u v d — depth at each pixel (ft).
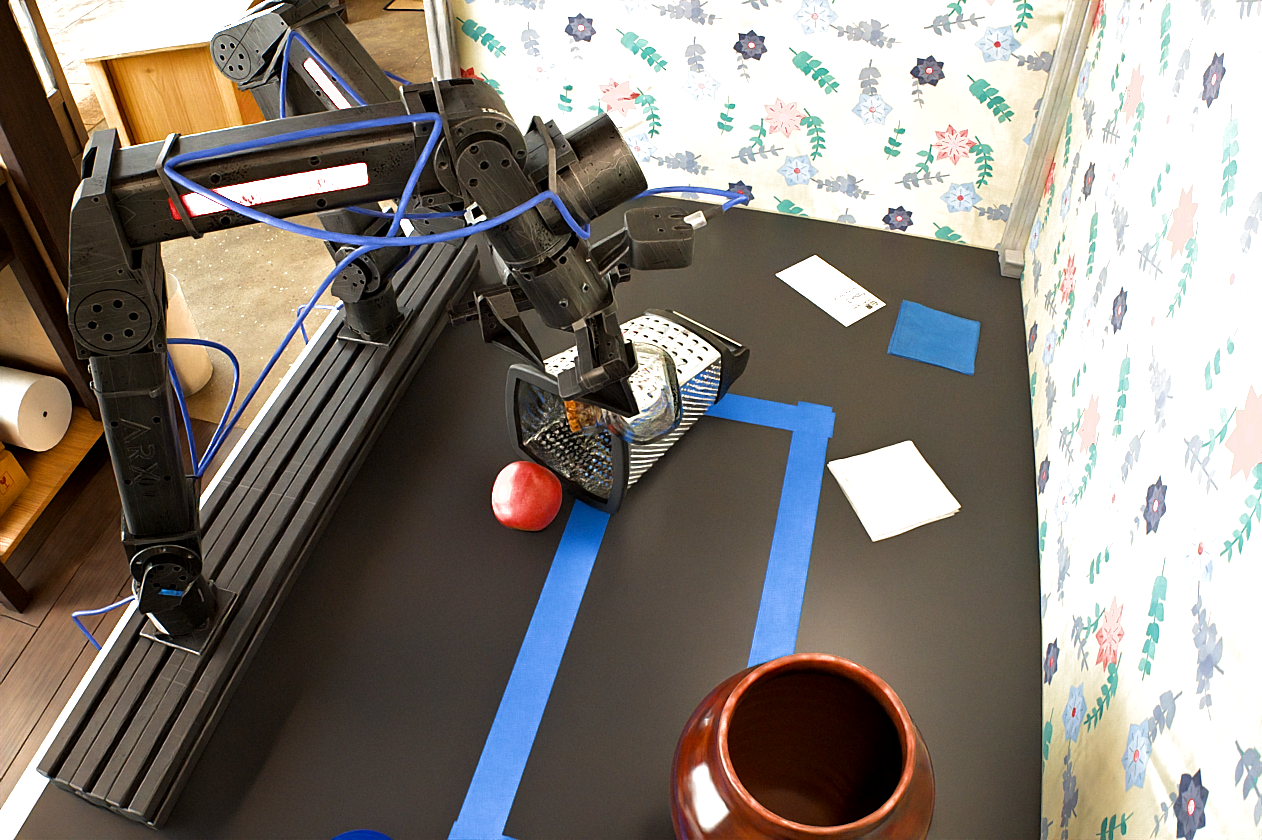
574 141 1.983
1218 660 1.544
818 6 3.504
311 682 2.647
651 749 2.501
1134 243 2.437
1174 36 2.246
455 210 2.846
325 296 8.130
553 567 2.929
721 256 4.045
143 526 2.226
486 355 3.620
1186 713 1.625
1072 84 3.325
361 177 1.796
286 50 2.438
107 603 5.891
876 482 3.141
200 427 7.034
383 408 3.354
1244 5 1.807
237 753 2.483
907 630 2.741
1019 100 3.536
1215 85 1.940
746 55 3.748
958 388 3.460
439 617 2.805
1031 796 2.353
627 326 3.264
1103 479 2.417
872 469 3.183
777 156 4.061
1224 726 1.465
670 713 2.576
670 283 3.915
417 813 2.374
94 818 2.327
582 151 1.970
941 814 2.336
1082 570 2.451
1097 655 2.191
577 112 4.168
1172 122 2.215
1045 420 3.151
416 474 3.204
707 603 2.829
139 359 1.890
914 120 3.745
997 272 3.967
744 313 3.774
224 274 8.419
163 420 2.028
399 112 1.819
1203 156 1.982
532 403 3.174
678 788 1.908
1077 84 3.290
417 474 3.204
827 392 3.452
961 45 3.446
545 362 3.042
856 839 1.712
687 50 3.803
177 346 6.942
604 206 2.038
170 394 2.102
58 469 6.141
